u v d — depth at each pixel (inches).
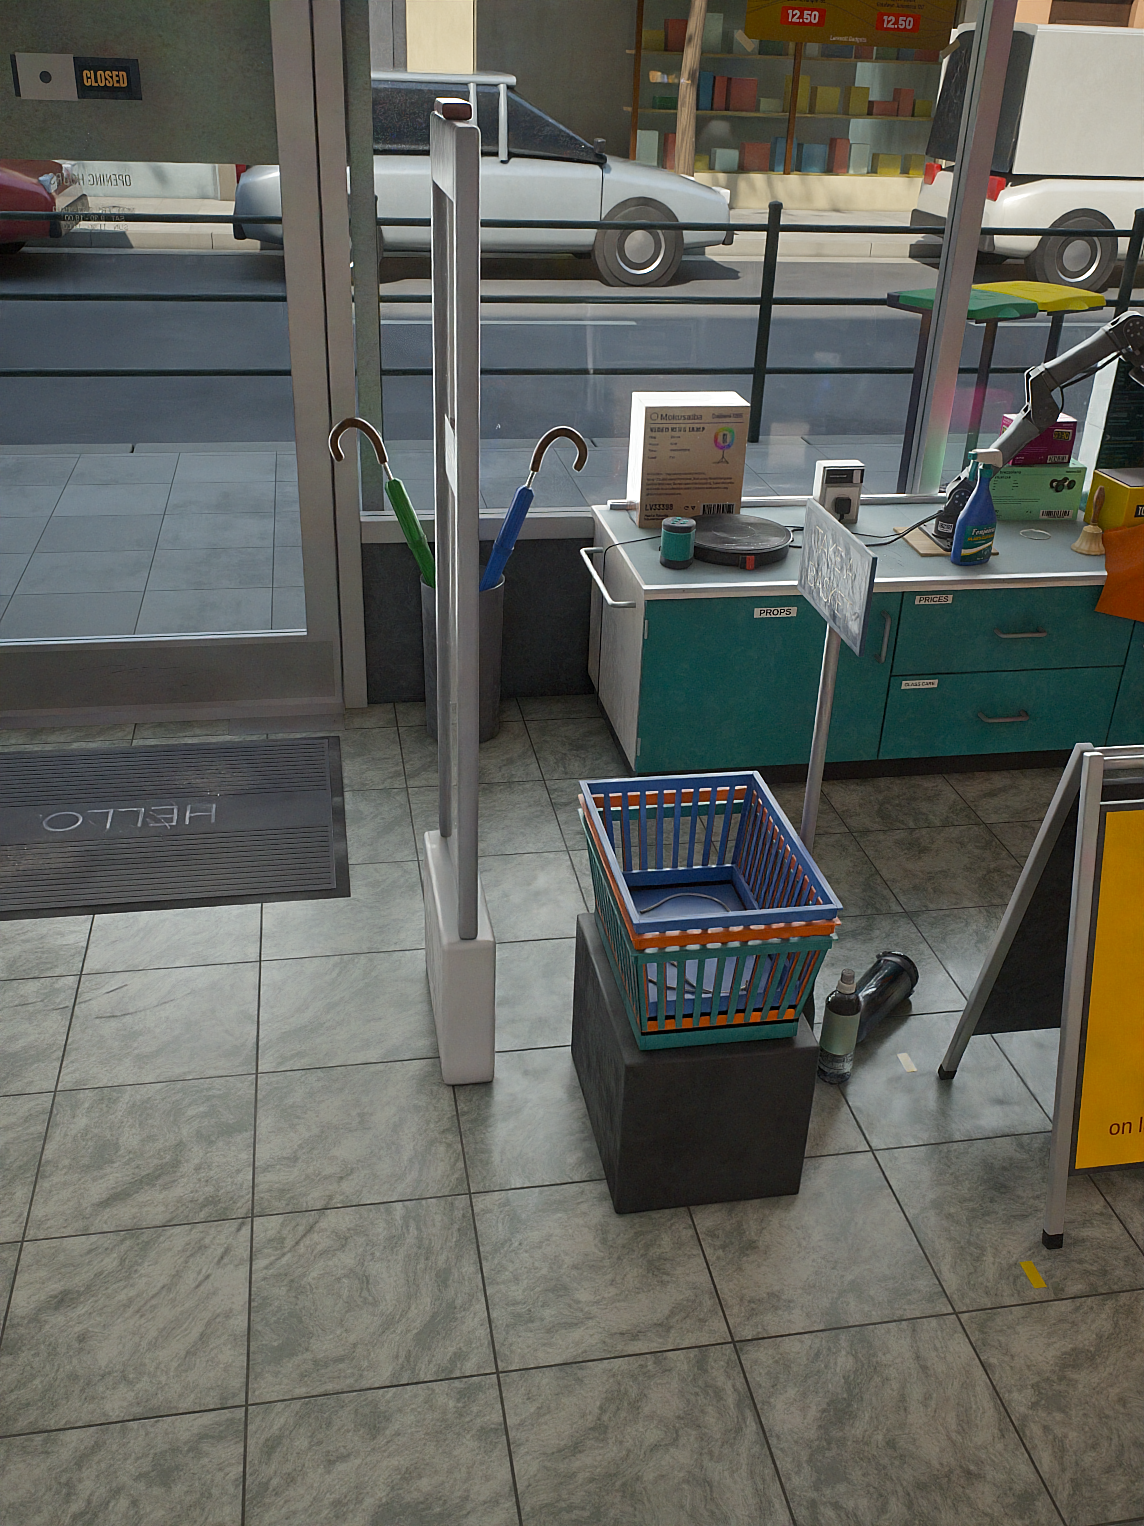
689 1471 69.81
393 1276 80.05
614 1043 82.10
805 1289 80.28
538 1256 81.74
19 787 128.44
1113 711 135.39
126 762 133.59
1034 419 125.78
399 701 147.99
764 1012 80.32
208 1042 97.79
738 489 134.44
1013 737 134.53
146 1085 93.62
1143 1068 81.49
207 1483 68.31
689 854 91.18
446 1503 67.83
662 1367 75.22
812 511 78.04
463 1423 71.76
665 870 91.04
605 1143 86.73
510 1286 79.71
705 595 121.01
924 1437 71.99
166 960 106.13
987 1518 68.14
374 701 147.47
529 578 144.09
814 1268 81.68
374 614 142.88
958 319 138.53
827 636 77.35
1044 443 138.61
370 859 120.06
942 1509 68.48
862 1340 77.25
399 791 130.94
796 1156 85.12
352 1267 80.52
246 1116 91.32
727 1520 67.57
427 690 139.10
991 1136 92.16
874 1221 85.11
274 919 111.50
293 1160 87.93
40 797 127.03
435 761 136.56
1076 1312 79.50
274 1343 75.69
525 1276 80.39
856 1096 95.19
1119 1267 82.57
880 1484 69.55
